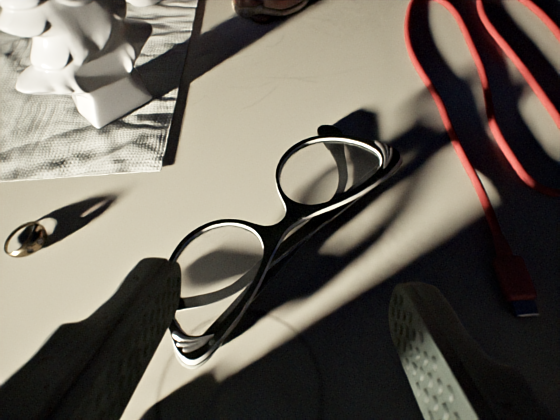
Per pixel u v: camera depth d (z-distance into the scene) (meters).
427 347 0.084
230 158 0.207
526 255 0.160
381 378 0.139
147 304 0.085
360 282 0.161
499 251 0.157
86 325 0.075
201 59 0.261
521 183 0.180
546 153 0.189
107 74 0.211
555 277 0.154
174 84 0.246
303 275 0.165
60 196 0.204
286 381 0.142
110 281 0.172
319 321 0.153
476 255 0.162
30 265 0.181
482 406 0.065
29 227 0.194
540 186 0.174
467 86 0.221
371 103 0.221
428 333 0.084
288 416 0.135
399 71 0.234
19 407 0.055
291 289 0.162
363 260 0.166
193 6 0.298
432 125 0.206
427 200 0.180
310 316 0.155
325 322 0.153
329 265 0.166
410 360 0.093
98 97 0.215
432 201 0.180
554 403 0.130
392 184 0.187
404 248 0.167
